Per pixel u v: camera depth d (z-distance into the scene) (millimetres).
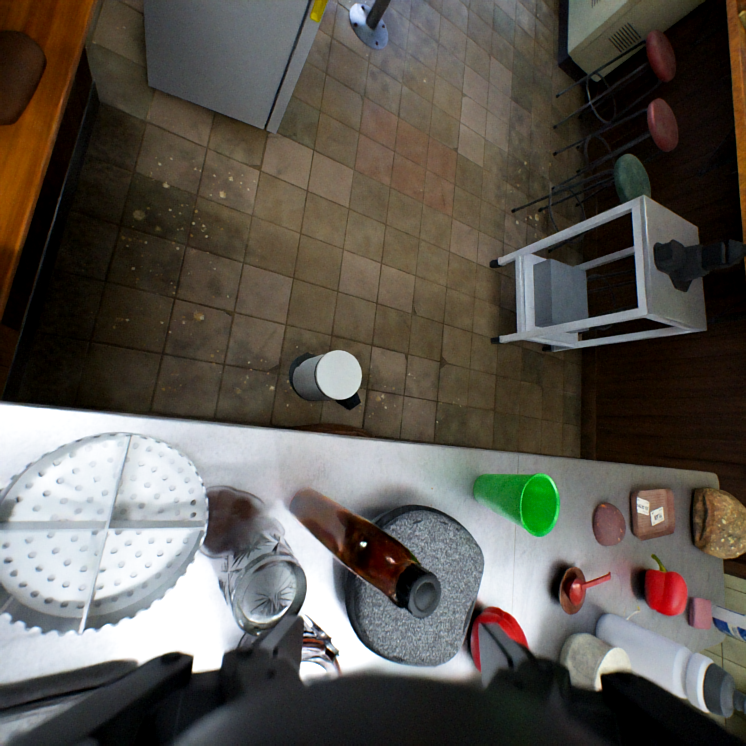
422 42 1972
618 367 2209
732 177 1894
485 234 2070
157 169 1273
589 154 2635
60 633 303
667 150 2018
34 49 589
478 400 1917
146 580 357
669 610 729
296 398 1436
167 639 363
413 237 1808
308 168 1561
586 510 716
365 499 485
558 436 2212
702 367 1857
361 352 1600
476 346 1947
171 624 366
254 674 79
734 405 1725
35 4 623
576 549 689
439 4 2067
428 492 536
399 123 1836
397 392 1672
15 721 301
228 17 1041
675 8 2192
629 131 2419
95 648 336
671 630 826
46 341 1081
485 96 2188
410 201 1821
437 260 1871
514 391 2059
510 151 2255
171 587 345
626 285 2122
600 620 694
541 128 2442
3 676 305
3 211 577
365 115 1737
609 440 2177
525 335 1804
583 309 1910
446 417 1799
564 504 685
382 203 1736
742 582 1598
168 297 1253
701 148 2038
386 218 1741
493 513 595
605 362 2280
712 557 961
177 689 91
